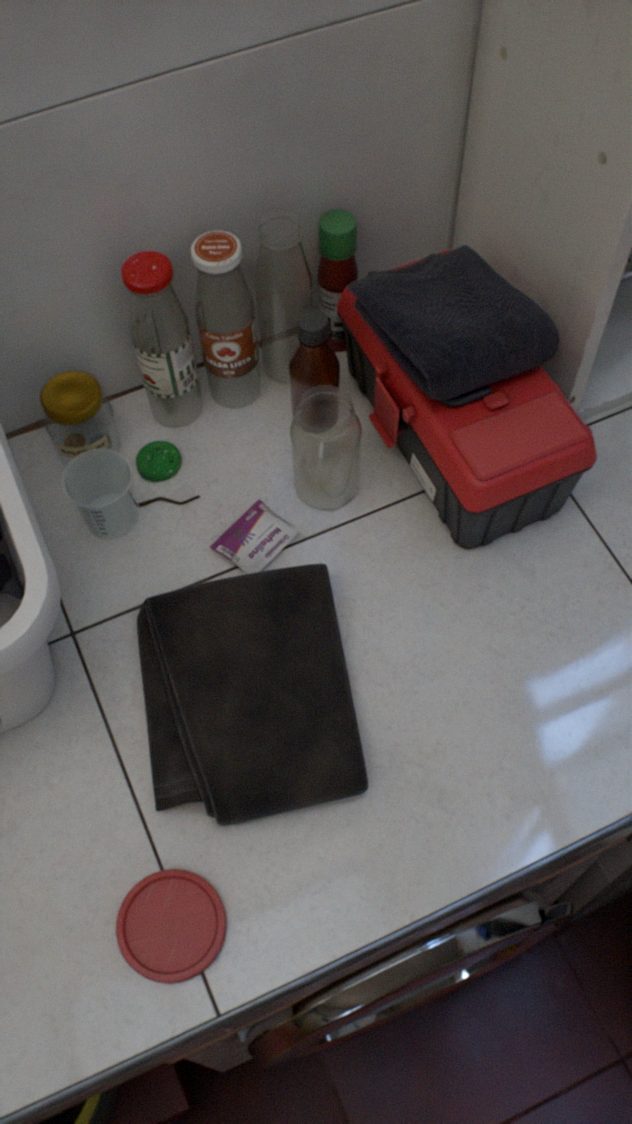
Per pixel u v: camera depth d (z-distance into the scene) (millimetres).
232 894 838
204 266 914
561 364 1002
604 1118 1558
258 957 813
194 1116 1575
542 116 859
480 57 914
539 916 1125
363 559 993
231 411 1088
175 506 1029
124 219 912
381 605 968
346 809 871
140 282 901
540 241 946
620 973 1665
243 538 993
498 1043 1618
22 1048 782
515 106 893
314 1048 1282
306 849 855
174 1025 789
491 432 903
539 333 903
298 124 908
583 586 973
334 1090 1591
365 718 912
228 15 790
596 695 917
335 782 853
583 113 803
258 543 990
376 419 1000
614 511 1014
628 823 860
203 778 853
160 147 865
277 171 943
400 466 1047
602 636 946
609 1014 1634
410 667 936
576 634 948
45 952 818
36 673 841
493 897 853
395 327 906
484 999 1651
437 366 876
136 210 910
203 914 822
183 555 1001
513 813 866
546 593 970
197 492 1037
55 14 729
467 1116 1566
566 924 1707
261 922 827
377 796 876
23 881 847
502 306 913
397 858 850
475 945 1068
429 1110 1572
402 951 1055
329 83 885
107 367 1061
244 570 982
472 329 895
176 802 854
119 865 852
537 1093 1579
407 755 894
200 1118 1574
